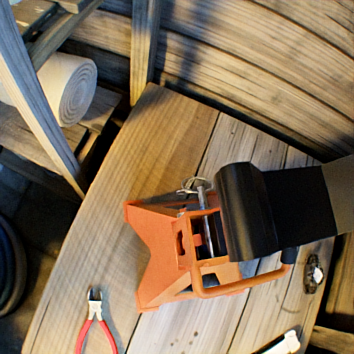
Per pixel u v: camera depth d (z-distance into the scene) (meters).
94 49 0.618
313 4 0.330
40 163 0.594
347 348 0.362
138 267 0.469
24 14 0.273
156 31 0.487
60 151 0.461
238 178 0.117
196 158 0.558
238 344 0.452
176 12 0.450
